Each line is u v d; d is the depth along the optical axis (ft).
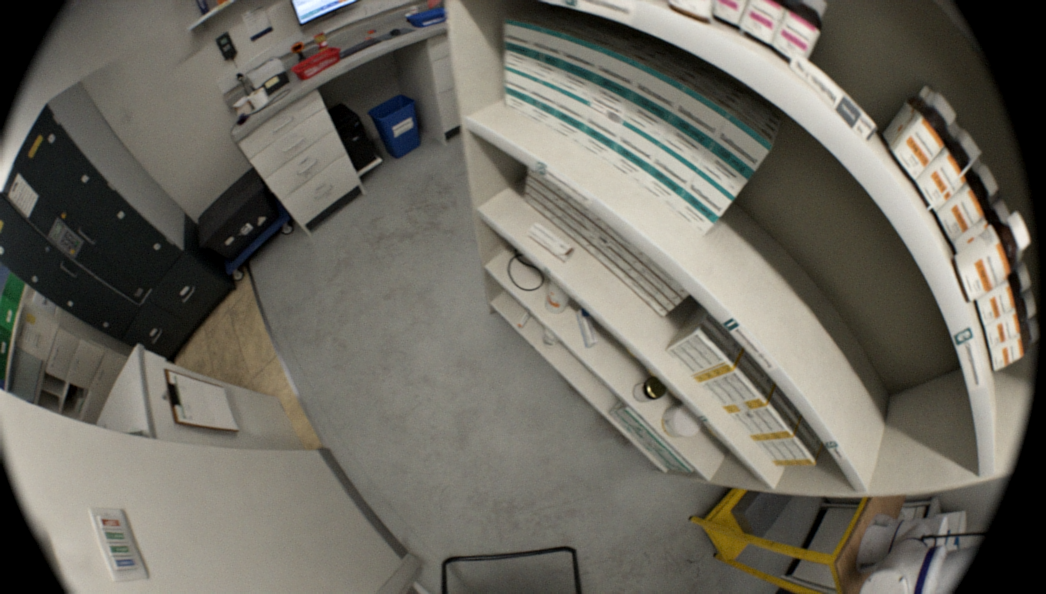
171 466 1.095
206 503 1.209
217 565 0.846
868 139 0.377
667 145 1.172
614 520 3.506
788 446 1.378
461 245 5.517
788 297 1.202
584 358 3.069
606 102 1.249
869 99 0.442
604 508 3.601
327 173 4.971
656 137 1.188
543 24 1.172
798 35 0.446
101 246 1.725
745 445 1.701
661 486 3.688
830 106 0.425
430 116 6.334
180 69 2.095
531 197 2.522
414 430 4.124
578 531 3.460
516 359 4.616
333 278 5.235
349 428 4.082
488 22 1.276
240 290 5.133
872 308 0.901
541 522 3.542
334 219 5.877
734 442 1.723
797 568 2.230
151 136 2.362
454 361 4.597
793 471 1.439
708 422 1.830
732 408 1.748
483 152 2.148
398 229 5.702
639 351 2.054
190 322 4.295
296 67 3.413
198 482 1.280
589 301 2.235
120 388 1.307
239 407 2.977
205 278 4.211
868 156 0.341
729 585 2.655
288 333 4.738
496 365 4.575
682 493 3.602
